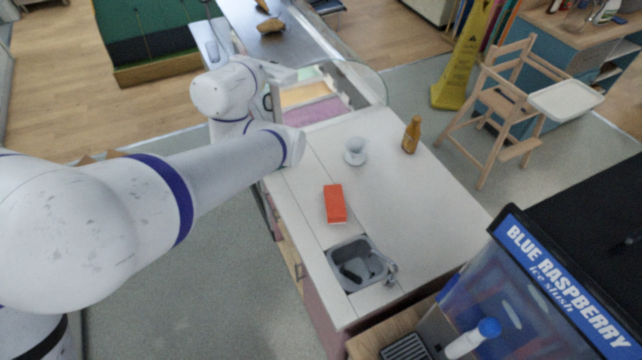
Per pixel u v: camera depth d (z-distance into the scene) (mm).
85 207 282
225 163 517
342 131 1501
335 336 1225
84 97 3080
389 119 1552
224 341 1808
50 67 3370
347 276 1123
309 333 1836
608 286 412
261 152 638
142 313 1895
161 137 2763
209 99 743
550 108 1844
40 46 3609
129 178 340
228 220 2277
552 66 2072
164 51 3210
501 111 2144
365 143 1355
